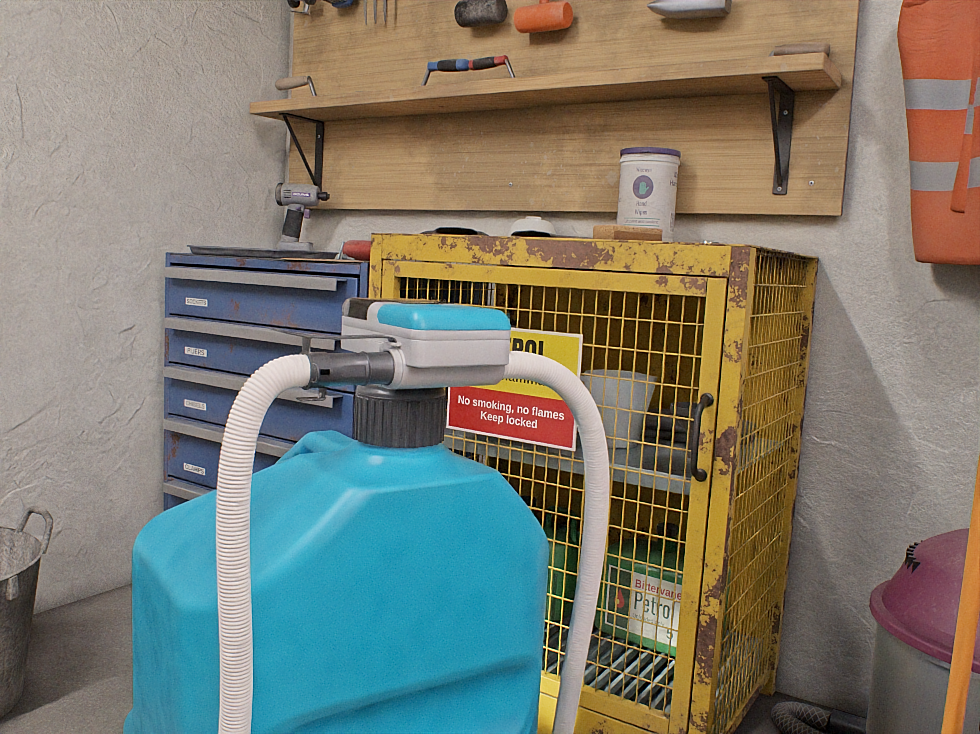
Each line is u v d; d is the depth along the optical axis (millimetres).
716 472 1286
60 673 1666
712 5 1629
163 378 2166
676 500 1843
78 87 1887
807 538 1700
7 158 1770
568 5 1827
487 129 2015
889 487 1608
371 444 822
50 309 1889
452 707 881
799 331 1653
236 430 668
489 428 1515
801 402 1660
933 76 1412
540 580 916
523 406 1473
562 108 1902
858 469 1638
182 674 793
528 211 2008
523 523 873
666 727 1358
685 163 1754
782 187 1645
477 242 1498
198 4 2131
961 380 1528
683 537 1840
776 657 1723
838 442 1655
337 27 2254
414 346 727
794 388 1651
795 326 1594
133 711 1002
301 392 1768
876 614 1194
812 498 1690
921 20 1417
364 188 2238
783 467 1688
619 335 1893
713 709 1340
